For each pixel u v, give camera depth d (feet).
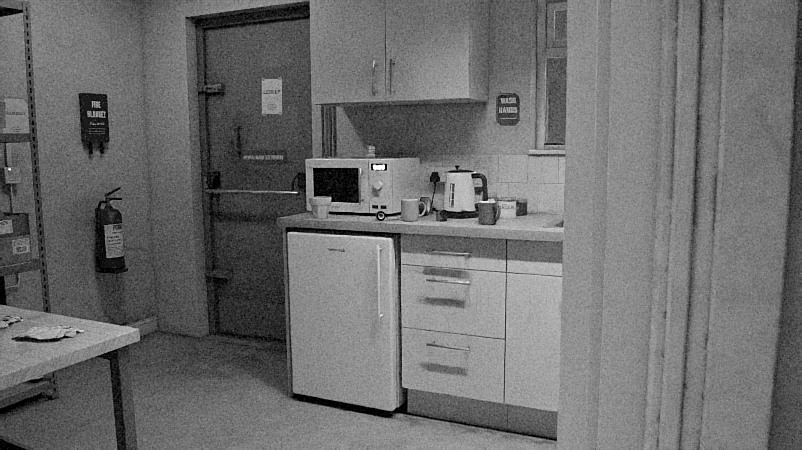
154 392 10.452
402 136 10.982
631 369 1.186
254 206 12.972
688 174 1.068
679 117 1.064
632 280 1.167
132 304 13.338
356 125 11.330
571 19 1.512
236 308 13.489
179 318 13.699
